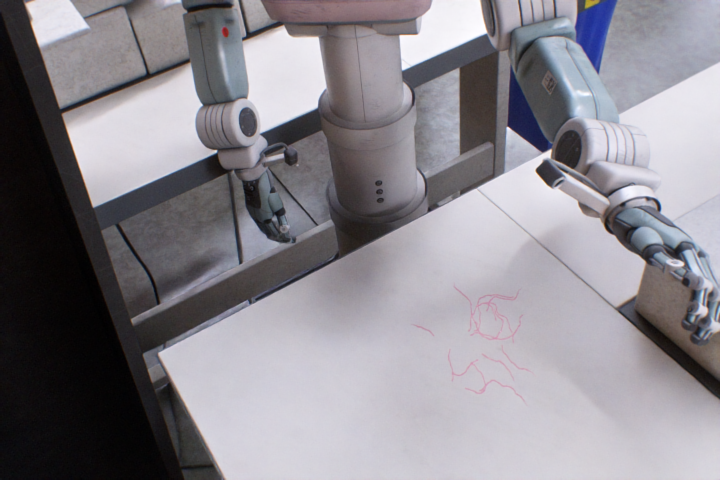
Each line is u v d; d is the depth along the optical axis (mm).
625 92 2189
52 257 734
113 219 950
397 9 745
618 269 776
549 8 704
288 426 689
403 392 701
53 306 770
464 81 1514
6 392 806
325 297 789
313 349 745
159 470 975
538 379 696
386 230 985
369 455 661
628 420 659
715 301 498
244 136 902
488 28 750
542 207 847
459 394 694
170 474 804
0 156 644
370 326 757
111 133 1025
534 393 687
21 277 729
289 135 1020
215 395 720
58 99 1060
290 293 798
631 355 704
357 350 739
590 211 595
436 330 746
